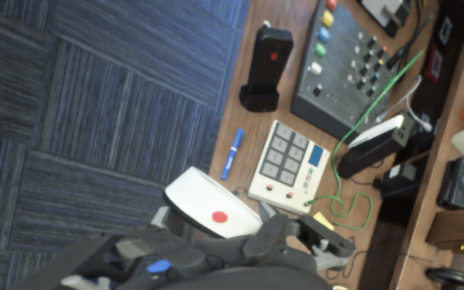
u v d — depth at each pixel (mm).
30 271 693
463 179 361
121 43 699
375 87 373
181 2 755
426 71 489
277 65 249
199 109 845
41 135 649
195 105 835
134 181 784
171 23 752
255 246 68
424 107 518
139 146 772
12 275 674
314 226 102
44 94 637
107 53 687
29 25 599
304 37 336
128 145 756
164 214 103
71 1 629
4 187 632
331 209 426
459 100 359
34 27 605
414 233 368
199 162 880
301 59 340
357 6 373
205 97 847
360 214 476
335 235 94
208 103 856
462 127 381
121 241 81
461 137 354
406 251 373
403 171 384
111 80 703
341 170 397
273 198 323
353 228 466
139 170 786
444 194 366
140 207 808
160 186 828
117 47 696
